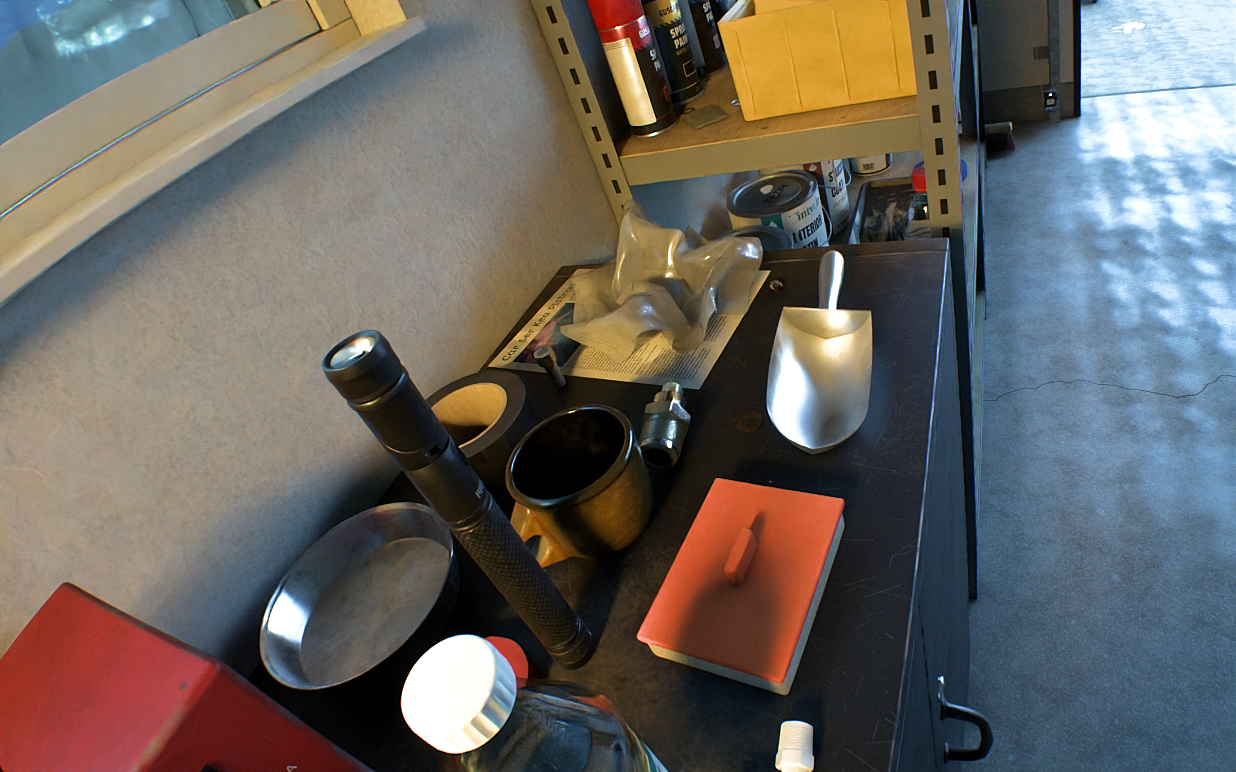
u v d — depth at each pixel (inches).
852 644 14.70
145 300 16.46
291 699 17.53
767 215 46.33
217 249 18.27
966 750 25.38
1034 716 42.92
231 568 18.45
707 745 13.87
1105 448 57.24
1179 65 109.26
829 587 15.93
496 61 29.10
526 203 30.99
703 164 33.98
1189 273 70.40
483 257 28.39
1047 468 57.55
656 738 14.28
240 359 18.92
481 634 17.65
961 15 41.65
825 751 13.12
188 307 17.53
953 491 26.82
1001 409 64.06
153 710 9.84
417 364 25.12
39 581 13.84
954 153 29.53
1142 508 51.88
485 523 13.01
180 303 17.32
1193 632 43.47
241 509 18.83
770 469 19.27
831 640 14.91
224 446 18.42
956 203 31.01
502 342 29.02
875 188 56.91
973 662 47.01
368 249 23.13
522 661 15.79
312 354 21.13
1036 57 100.80
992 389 66.31
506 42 29.68
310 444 21.01
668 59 37.62
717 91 39.24
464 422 24.13
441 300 26.23
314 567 19.66
